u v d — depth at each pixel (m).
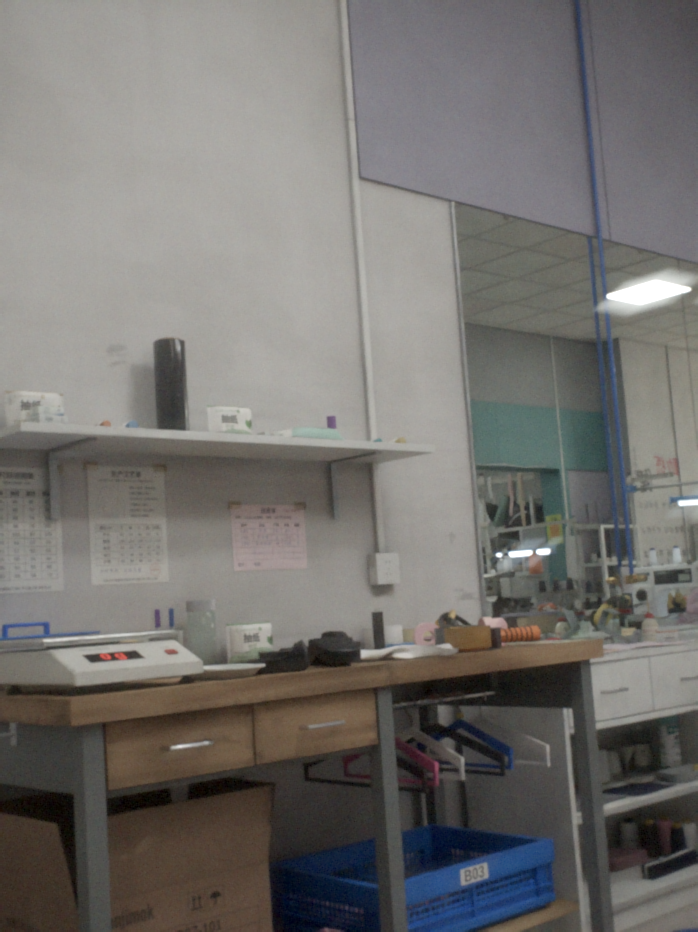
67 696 2.017
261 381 3.118
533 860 2.829
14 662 2.166
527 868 2.815
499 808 3.270
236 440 2.745
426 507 3.465
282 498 3.113
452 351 3.631
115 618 2.739
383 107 3.557
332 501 3.204
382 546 3.308
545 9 4.180
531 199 3.980
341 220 3.391
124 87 2.953
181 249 3.003
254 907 2.325
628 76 4.480
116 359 2.833
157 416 2.796
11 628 2.567
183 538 2.892
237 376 3.068
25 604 2.596
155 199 2.971
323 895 2.644
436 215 3.665
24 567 2.605
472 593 3.546
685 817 3.737
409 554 3.394
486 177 3.837
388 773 2.409
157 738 2.068
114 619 2.737
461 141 3.777
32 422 2.409
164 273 2.959
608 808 3.191
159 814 2.180
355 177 3.431
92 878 1.950
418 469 3.464
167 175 3.005
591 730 2.858
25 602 2.597
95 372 2.790
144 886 2.170
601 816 2.840
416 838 3.126
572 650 2.819
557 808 3.118
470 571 3.553
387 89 3.579
